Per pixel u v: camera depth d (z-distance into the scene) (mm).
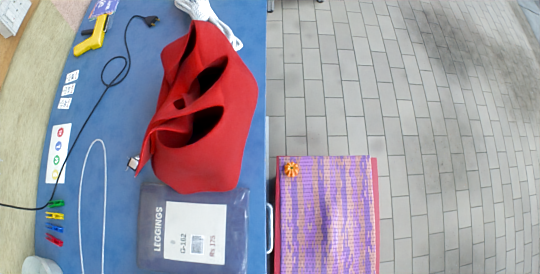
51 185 530
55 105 595
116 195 529
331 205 948
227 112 344
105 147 561
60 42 627
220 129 338
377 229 941
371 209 960
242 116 394
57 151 555
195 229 487
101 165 548
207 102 348
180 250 474
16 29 379
